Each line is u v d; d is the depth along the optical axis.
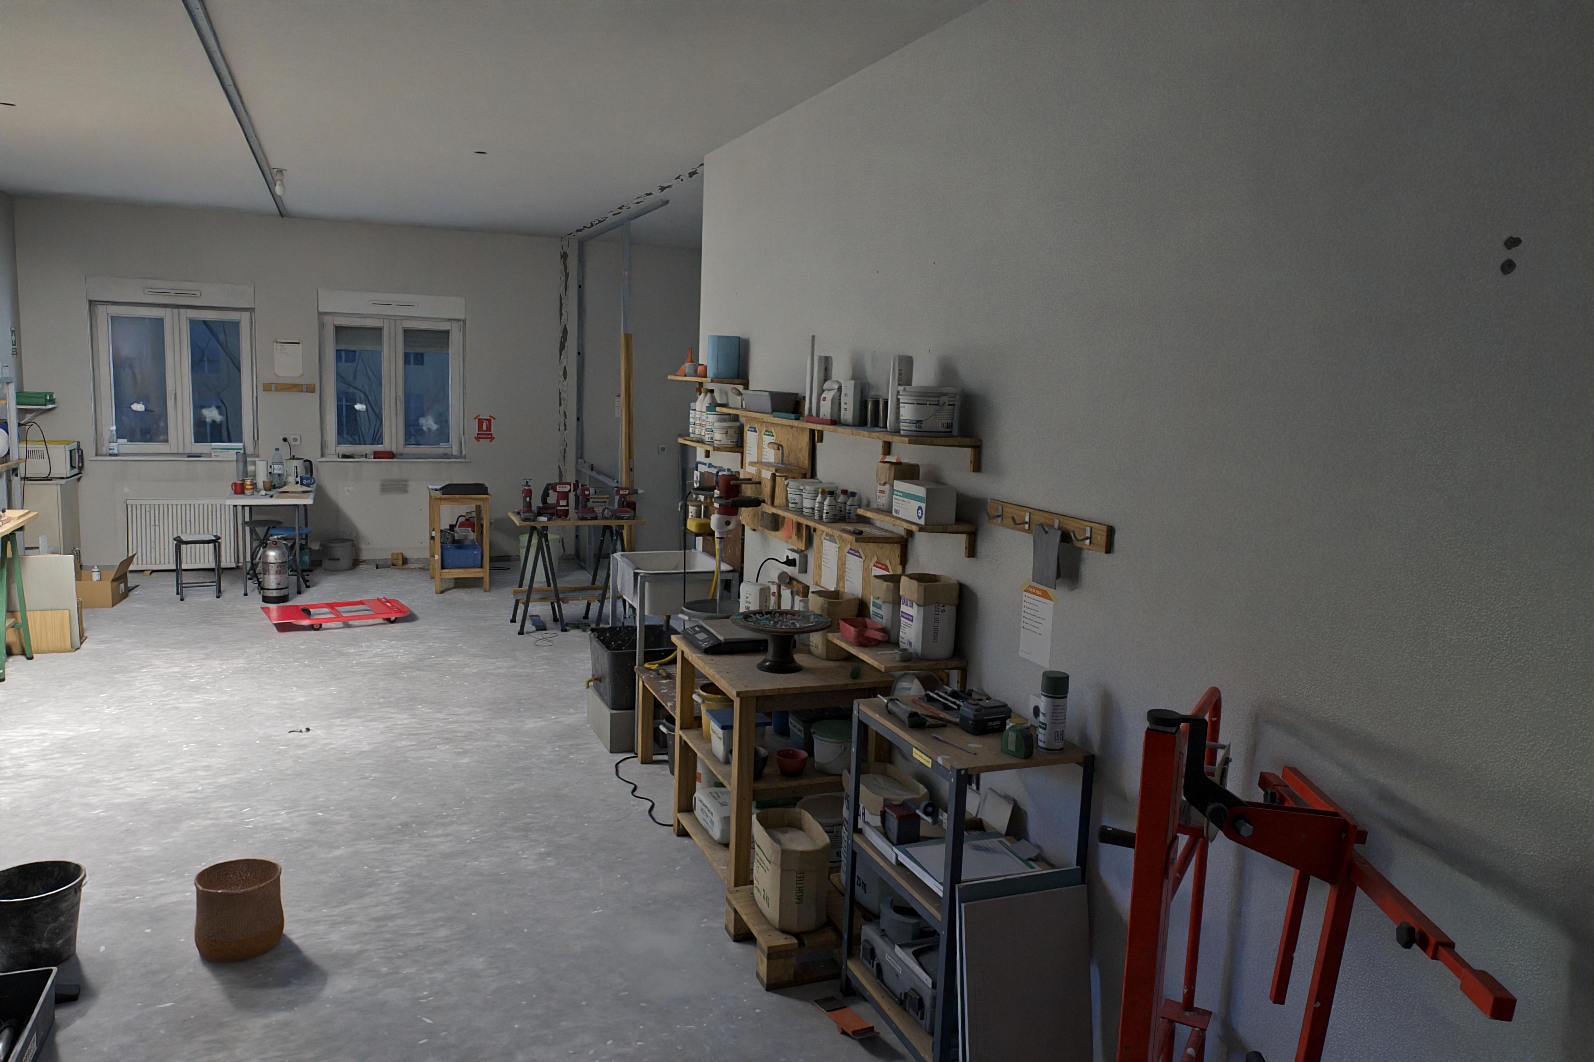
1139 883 1.879
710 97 4.650
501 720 5.850
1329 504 2.200
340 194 7.917
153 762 5.075
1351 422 2.149
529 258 10.125
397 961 3.488
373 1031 3.123
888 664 3.407
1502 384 1.867
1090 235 2.889
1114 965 2.846
